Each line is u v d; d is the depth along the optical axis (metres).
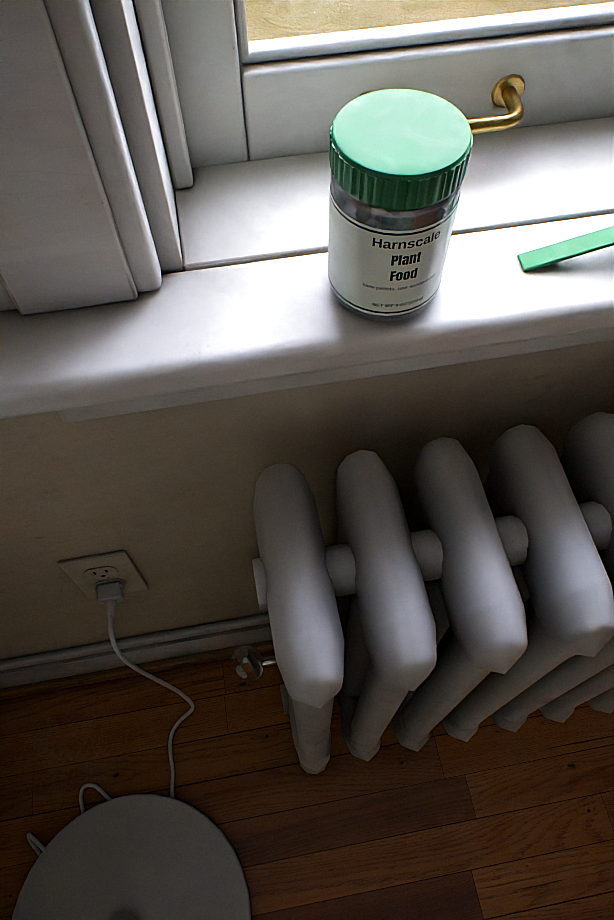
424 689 0.657
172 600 0.867
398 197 0.293
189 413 0.518
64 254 0.339
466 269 0.386
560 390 0.587
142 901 0.865
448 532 0.481
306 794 0.959
